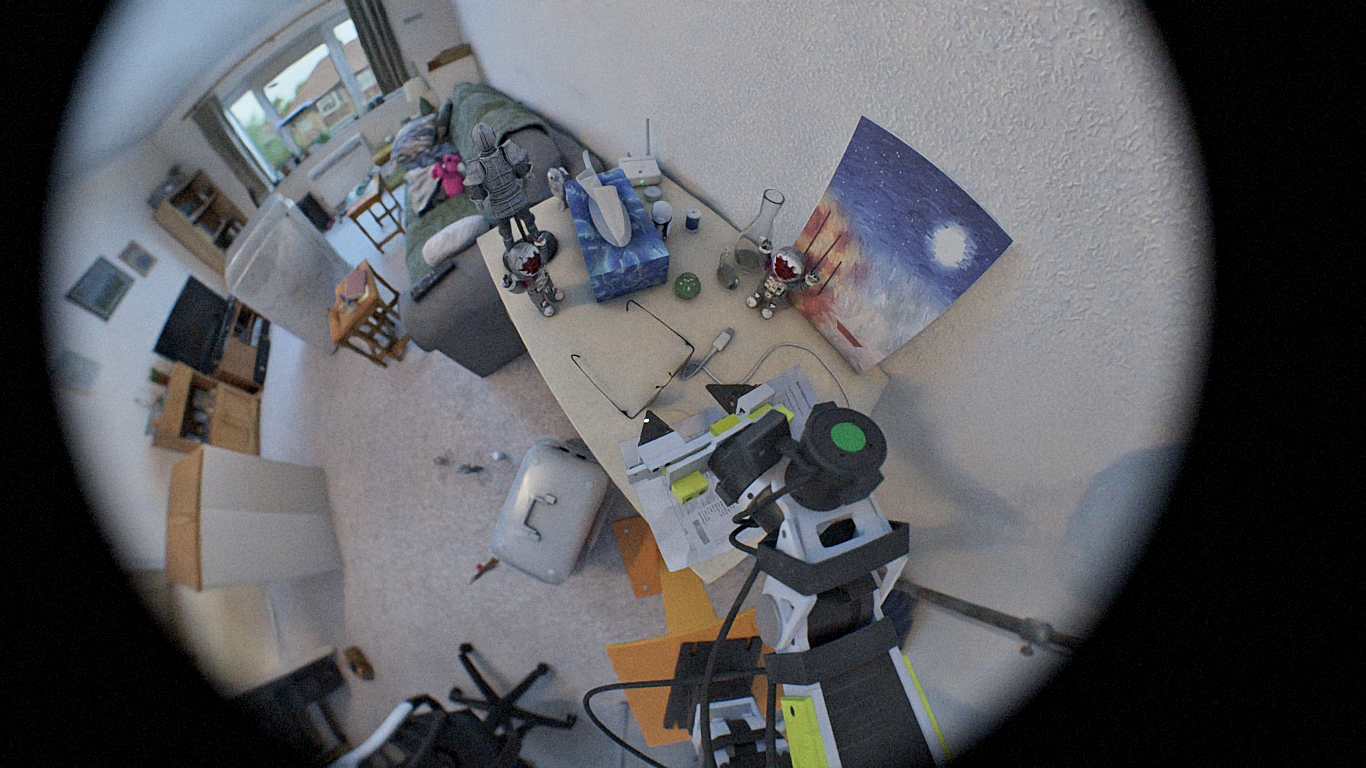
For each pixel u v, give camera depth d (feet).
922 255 0.714
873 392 1.075
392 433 3.192
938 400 0.840
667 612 0.979
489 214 3.396
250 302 1.929
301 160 5.137
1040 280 0.276
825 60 0.737
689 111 1.604
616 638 1.539
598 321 1.451
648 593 1.978
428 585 1.734
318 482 2.168
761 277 1.548
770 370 1.238
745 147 1.423
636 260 1.351
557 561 1.730
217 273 2.650
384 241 5.446
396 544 2.044
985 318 0.540
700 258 1.646
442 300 2.445
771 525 0.465
